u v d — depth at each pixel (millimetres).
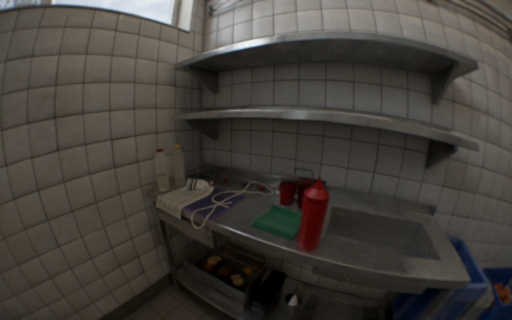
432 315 275
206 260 1253
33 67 285
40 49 279
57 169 516
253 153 1154
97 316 640
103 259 751
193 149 1312
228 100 1157
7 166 267
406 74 570
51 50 334
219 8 946
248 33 953
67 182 570
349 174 870
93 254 696
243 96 1091
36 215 413
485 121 313
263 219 696
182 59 1037
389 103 668
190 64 904
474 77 295
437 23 332
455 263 278
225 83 1136
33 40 221
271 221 686
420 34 435
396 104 648
